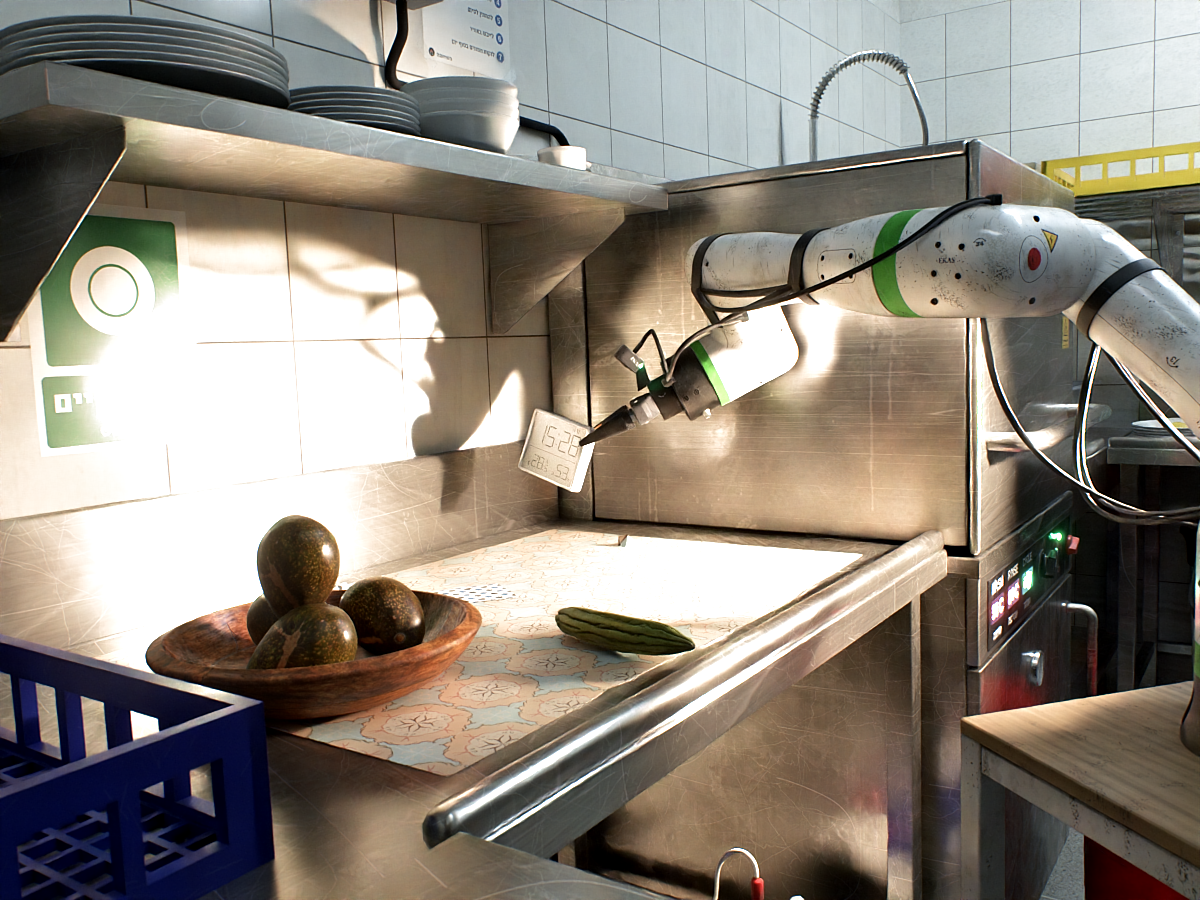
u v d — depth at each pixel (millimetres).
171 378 1243
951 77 3307
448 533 1615
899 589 1299
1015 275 1061
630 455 1763
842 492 1553
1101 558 3208
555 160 1435
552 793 705
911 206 1449
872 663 1553
